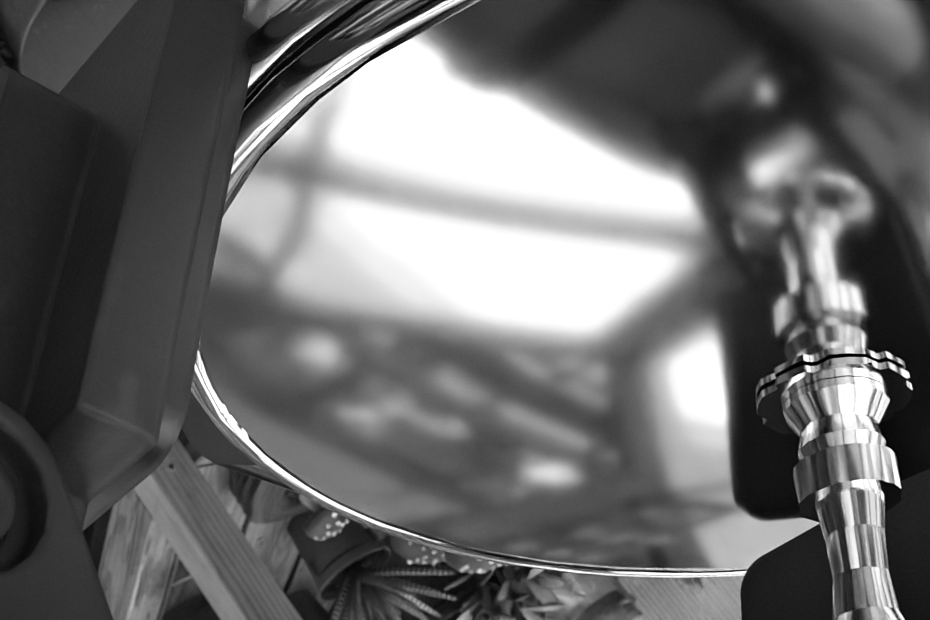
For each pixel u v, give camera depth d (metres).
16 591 0.085
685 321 0.131
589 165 0.117
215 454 0.189
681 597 2.005
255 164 0.120
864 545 0.131
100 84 0.118
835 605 0.130
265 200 0.123
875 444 0.134
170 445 0.096
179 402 0.097
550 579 1.675
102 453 0.094
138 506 1.343
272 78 0.115
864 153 0.115
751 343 0.133
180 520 1.284
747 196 0.119
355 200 0.122
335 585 1.638
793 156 0.116
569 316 0.131
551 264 0.126
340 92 0.114
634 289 0.128
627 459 0.151
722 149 0.115
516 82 0.112
